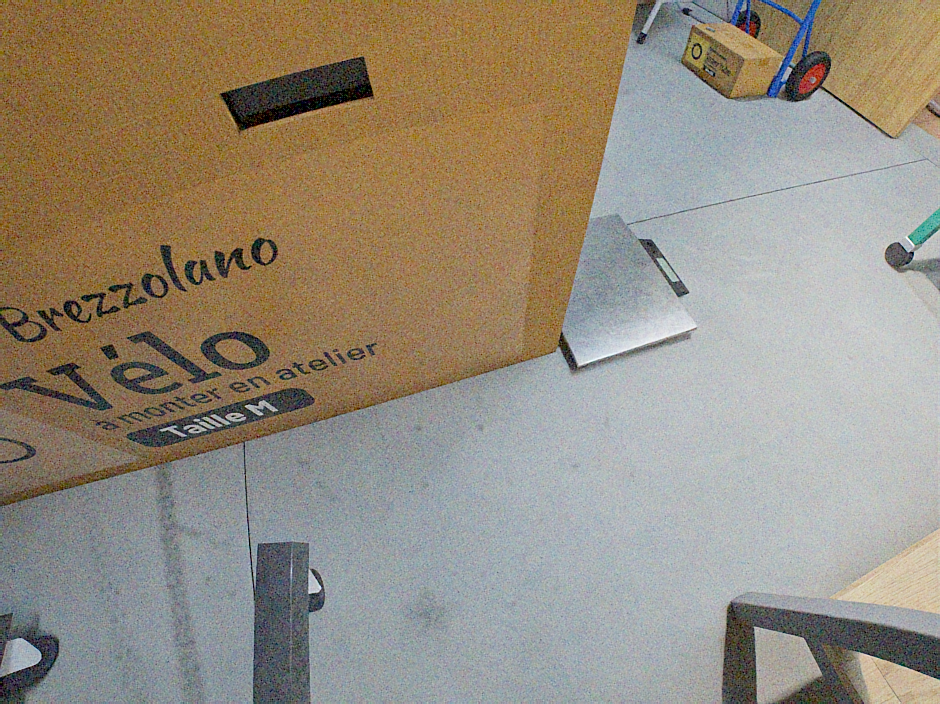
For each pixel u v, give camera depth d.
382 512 0.680
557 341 0.792
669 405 0.763
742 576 0.595
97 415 0.524
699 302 0.887
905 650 0.287
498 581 0.617
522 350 0.778
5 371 0.392
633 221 1.027
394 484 0.705
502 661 0.554
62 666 0.537
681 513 0.657
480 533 0.657
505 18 0.277
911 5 1.071
